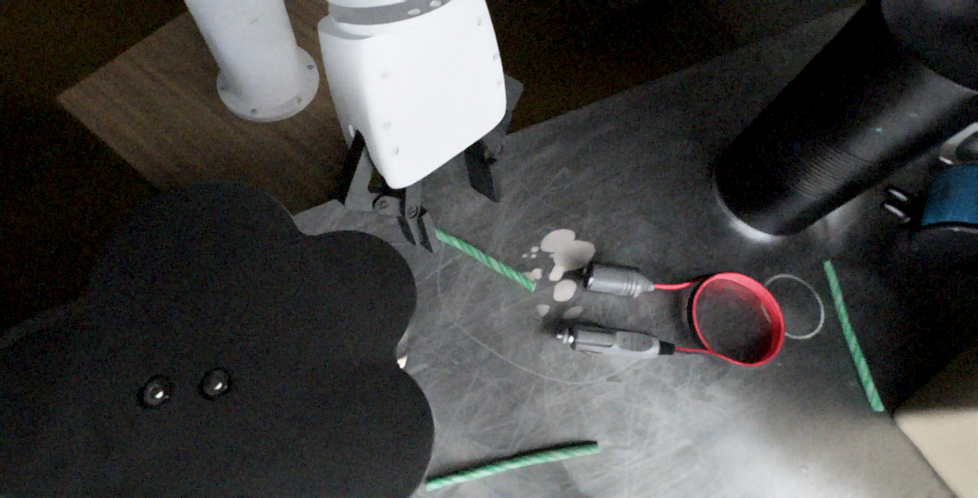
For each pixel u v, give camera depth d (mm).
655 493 364
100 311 157
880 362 420
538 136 477
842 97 326
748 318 424
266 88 607
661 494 364
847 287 445
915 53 362
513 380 387
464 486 354
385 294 168
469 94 306
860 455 388
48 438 142
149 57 661
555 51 1794
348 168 303
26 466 139
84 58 1602
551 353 397
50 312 373
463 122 316
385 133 281
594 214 450
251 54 555
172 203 173
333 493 143
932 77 280
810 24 574
